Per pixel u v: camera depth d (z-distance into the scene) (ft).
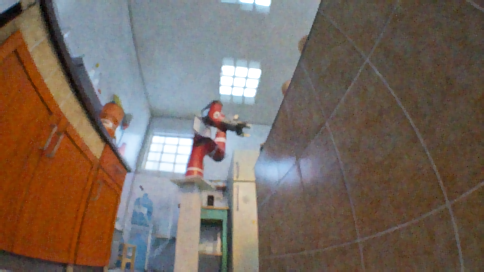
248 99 10.865
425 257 0.474
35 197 1.487
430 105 0.596
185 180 4.058
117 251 4.761
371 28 0.967
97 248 2.782
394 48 0.799
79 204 2.449
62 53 1.826
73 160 2.370
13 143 1.192
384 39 0.868
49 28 1.495
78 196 2.446
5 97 1.034
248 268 5.472
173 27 7.351
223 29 7.553
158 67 8.974
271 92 10.440
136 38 7.580
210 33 7.687
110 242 3.305
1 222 0.863
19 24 1.010
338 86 1.395
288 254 1.969
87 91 4.639
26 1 0.976
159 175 9.463
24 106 1.337
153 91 10.221
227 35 7.786
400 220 0.693
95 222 2.875
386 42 0.855
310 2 6.430
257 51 8.433
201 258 7.343
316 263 1.367
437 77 0.544
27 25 1.134
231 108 11.437
